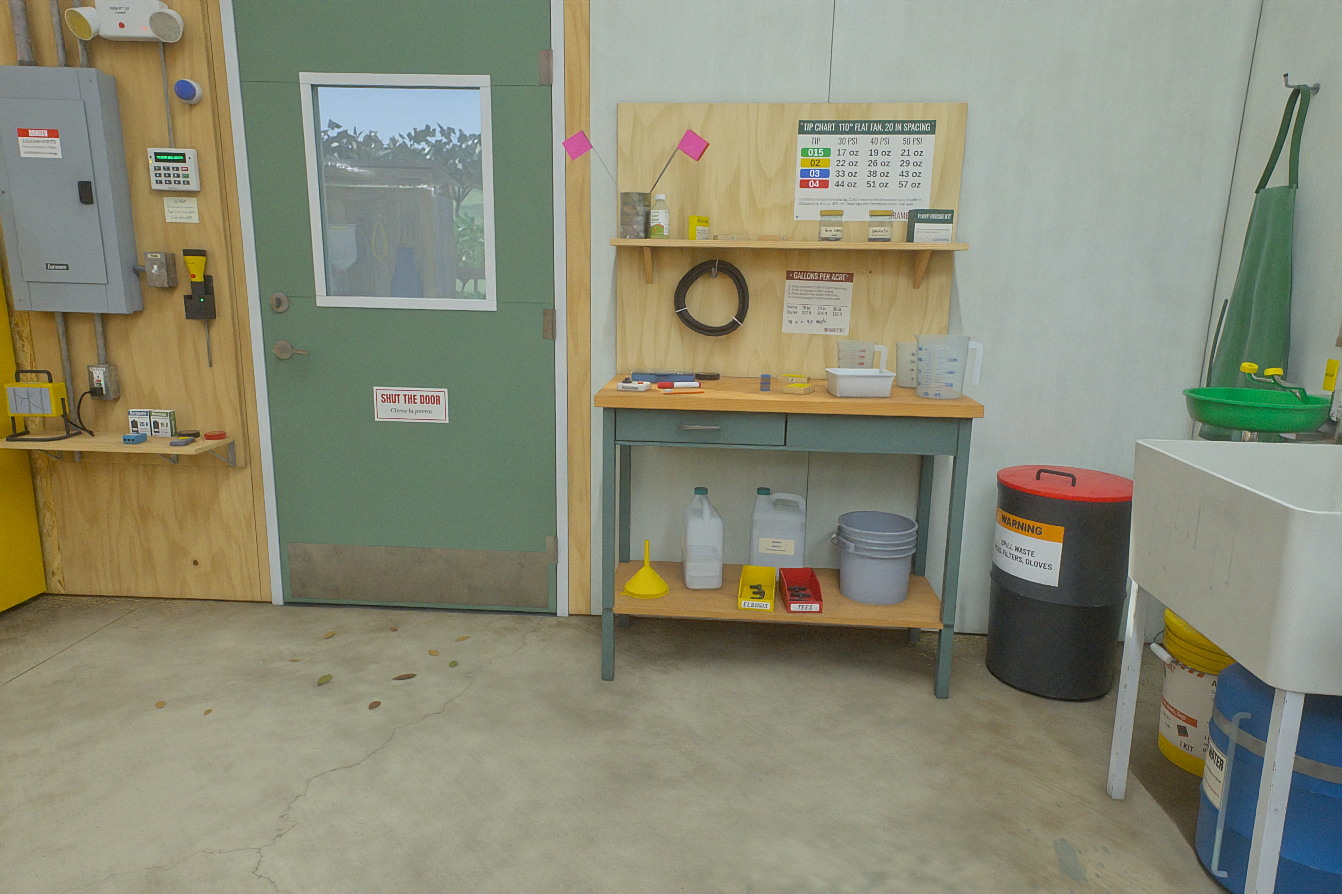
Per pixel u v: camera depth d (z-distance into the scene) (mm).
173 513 3157
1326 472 1967
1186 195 2693
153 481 3138
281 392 3036
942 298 2786
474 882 1797
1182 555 1777
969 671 2766
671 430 2484
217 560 3183
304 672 2684
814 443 2463
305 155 2865
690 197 2780
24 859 1868
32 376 3090
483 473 3042
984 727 2434
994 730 2420
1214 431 2623
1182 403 2819
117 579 3227
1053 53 2639
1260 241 2429
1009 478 2619
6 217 2861
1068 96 2660
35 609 3141
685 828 1974
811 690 2619
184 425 3066
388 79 2792
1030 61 2648
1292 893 1717
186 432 2999
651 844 1919
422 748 2277
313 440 3063
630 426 2490
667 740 2331
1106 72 2640
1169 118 2653
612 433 2495
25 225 2857
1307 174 2339
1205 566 1693
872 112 2690
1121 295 2765
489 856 1874
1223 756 1809
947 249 2593
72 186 2820
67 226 2848
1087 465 2881
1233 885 1800
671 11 2693
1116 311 2776
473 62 2767
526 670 2713
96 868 1839
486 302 2914
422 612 3145
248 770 2177
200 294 2918
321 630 2984
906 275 2780
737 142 2736
